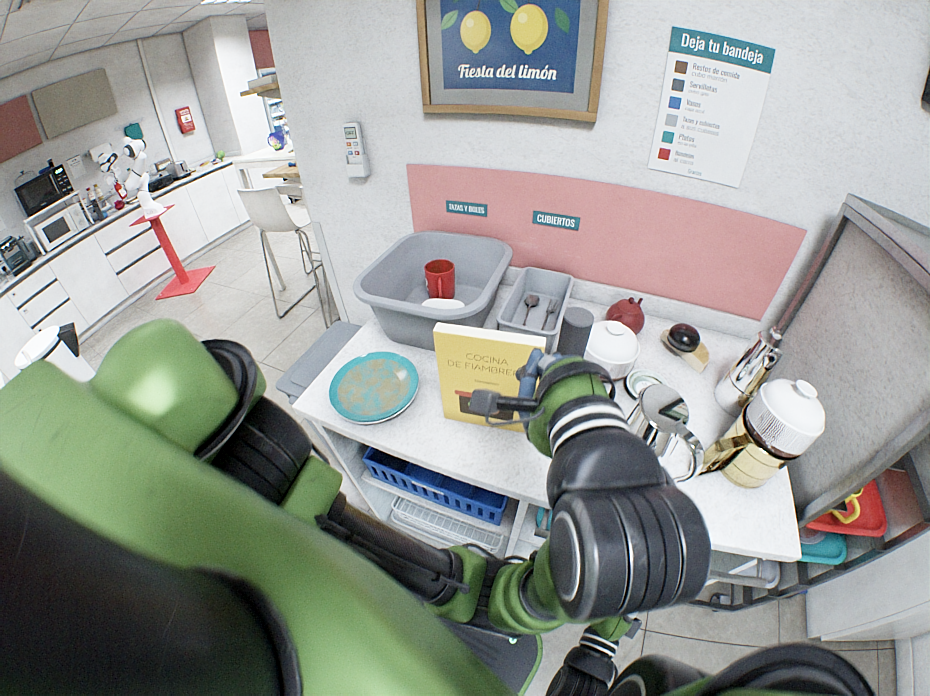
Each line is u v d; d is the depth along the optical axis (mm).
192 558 81
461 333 497
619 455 191
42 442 105
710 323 816
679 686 129
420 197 919
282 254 3200
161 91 2628
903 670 475
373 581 107
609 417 216
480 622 352
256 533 91
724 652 838
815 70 390
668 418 430
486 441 614
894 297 341
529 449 598
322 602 77
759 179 573
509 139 739
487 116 719
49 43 1142
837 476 400
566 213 802
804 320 599
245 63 2976
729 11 401
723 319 793
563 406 237
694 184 643
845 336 457
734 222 649
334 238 1146
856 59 331
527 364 350
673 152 619
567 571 153
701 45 464
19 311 1635
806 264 625
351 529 323
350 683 62
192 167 3337
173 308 2582
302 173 1008
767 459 442
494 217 881
